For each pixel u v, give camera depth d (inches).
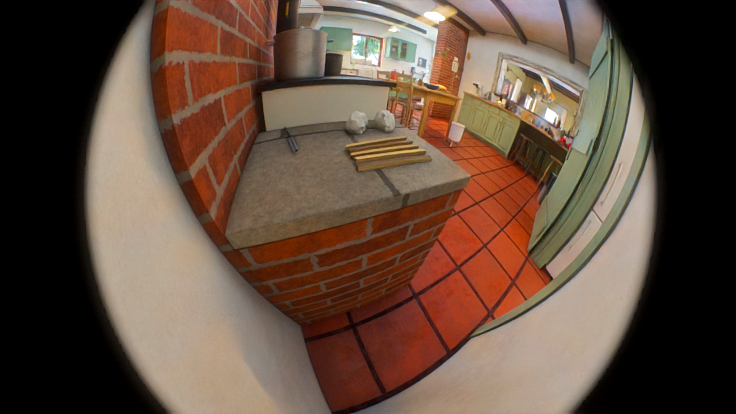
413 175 14.67
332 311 23.23
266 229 8.87
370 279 20.25
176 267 3.33
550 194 43.16
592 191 15.20
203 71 4.75
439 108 156.40
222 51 6.37
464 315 26.37
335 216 10.81
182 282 3.42
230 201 9.48
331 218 10.76
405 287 31.68
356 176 13.58
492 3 44.72
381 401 14.35
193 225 5.51
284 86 18.11
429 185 13.77
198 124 5.34
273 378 6.83
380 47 185.17
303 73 20.24
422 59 213.12
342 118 25.25
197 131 5.31
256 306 10.74
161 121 2.65
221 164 8.49
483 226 46.94
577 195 20.44
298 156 15.26
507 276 32.63
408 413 8.38
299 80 18.84
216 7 3.16
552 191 41.80
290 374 9.88
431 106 153.13
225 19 4.96
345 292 19.74
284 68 18.91
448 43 112.44
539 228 36.22
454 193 16.50
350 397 14.60
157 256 2.28
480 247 40.53
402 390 15.93
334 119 24.78
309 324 23.80
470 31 106.38
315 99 21.61
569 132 61.07
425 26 141.74
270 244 9.68
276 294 13.66
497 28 73.63
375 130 22.66
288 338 14.91
